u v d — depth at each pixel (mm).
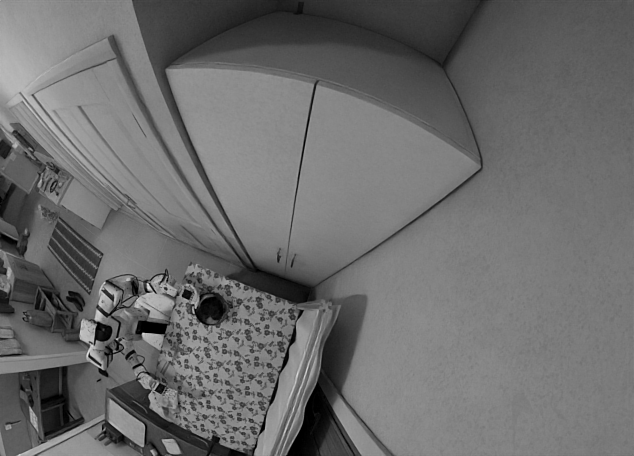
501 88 194
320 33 327
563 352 66
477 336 189
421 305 342
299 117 298
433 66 389
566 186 96
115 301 750
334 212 553
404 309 395
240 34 285
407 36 398
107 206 1875
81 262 1633
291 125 318
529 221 152
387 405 295
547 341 89
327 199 505
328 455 366
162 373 992
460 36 305
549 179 121
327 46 295
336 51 290
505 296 167
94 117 324
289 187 505
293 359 904
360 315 622
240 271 2061
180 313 1166
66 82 159
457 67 342
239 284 1303
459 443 120
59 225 1640
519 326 132
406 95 266
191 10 176
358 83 250
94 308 1530
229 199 676
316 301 600
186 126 366
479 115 267
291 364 948
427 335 291
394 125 257
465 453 103
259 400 1074
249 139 375
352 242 701
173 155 463
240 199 651
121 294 812
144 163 558
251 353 1174
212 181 586
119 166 629
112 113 317
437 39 361
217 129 363
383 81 269
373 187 407
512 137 185
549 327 93
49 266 1409
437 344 258
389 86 266
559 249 103
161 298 1488
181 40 214
